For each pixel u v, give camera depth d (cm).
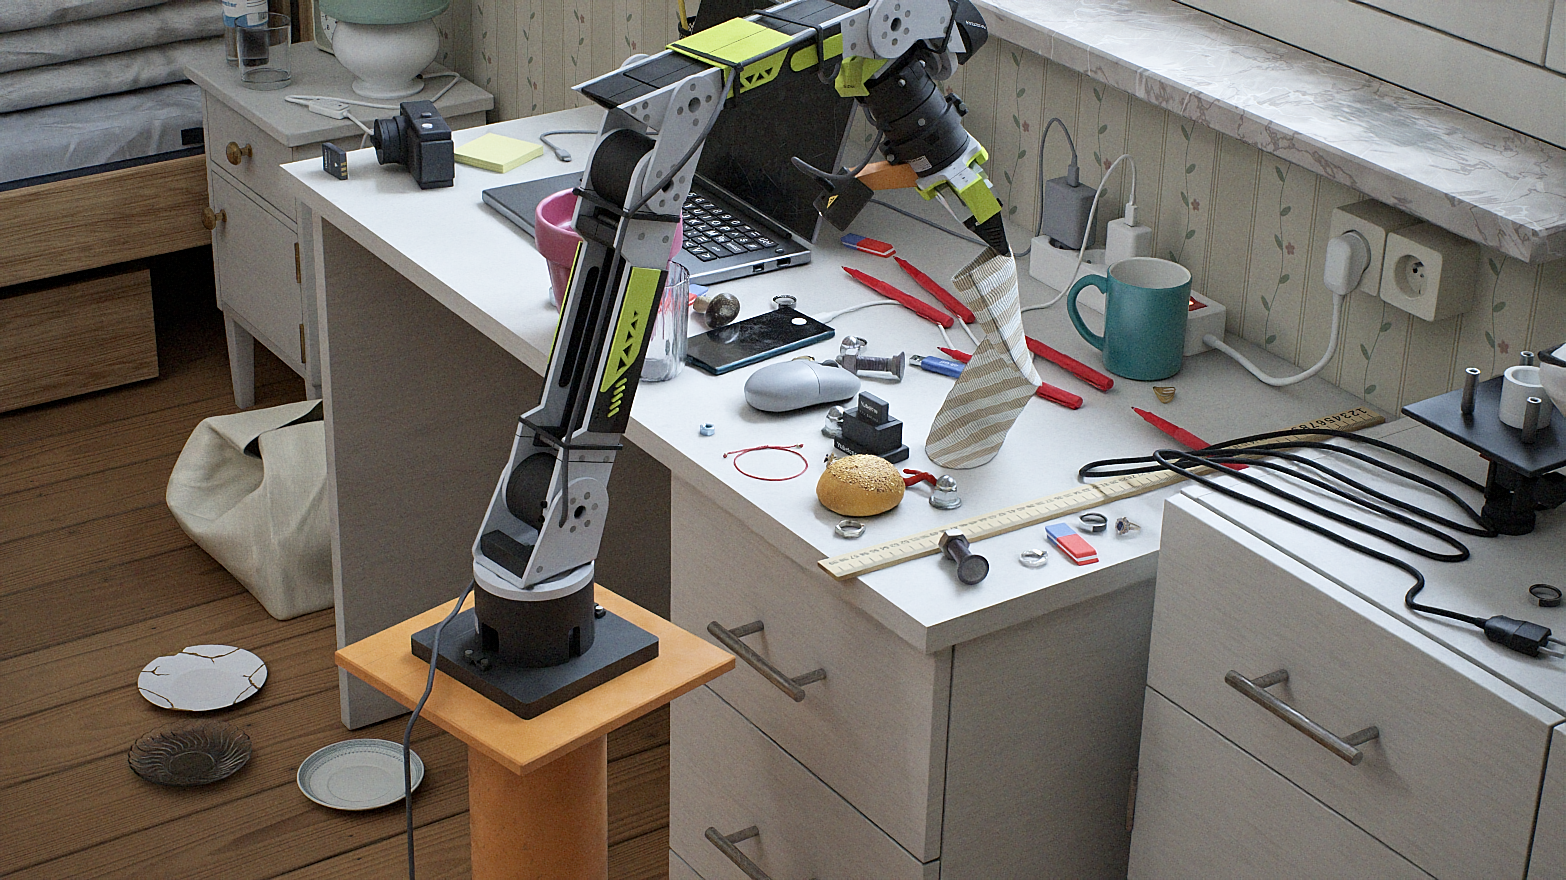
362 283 304.4
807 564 221.2
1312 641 201.1
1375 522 208.6
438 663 209.0
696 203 284.3
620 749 326.6
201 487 361.9
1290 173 249.3
